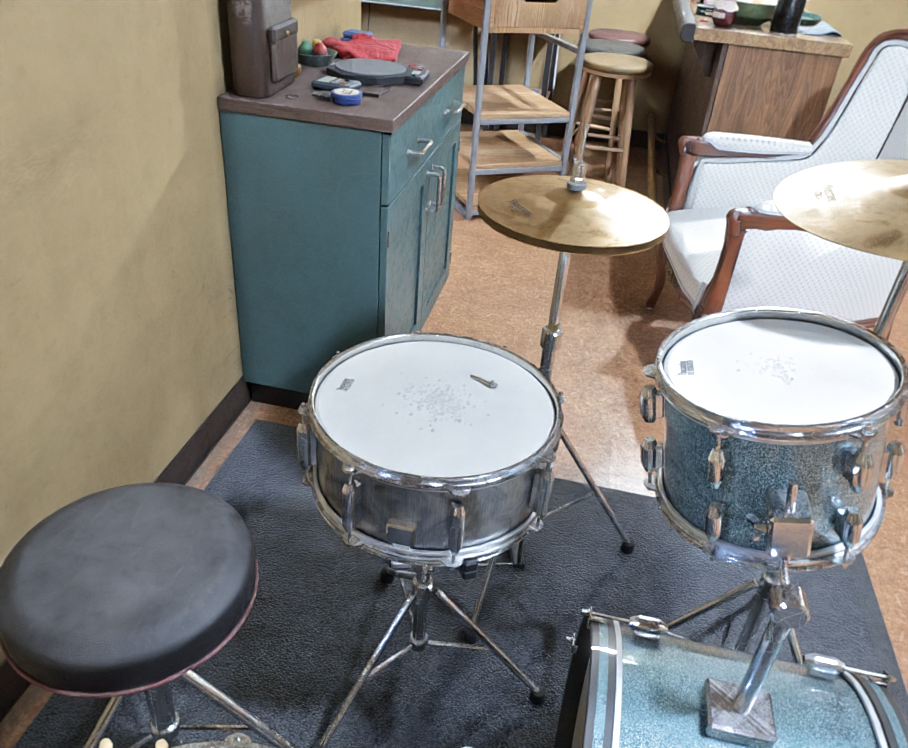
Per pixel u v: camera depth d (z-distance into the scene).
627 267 3.197
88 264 1.387
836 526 0.868
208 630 0.990
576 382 2.430
